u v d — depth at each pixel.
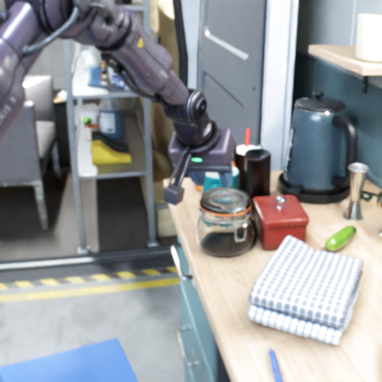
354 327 0.734
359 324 0.741
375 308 0.782
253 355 0.663
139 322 1.938
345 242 0.953
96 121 3.109
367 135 1.309
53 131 2.937
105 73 2.615
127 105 5.035
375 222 1.073
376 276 0.872
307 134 1.125
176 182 0.724
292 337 0.705
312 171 1.135
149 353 1.771
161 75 0.599
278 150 1.400
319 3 1.541
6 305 1.920
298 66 1.728
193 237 0.965
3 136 0.388
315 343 0.695
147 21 2.194
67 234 2.542
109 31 0.491
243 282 0.833
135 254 2.424
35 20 0.403
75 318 1.910
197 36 2.222
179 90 0.664
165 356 1.766
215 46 1.776
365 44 1.044
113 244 2.498
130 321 1.938
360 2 1.301
